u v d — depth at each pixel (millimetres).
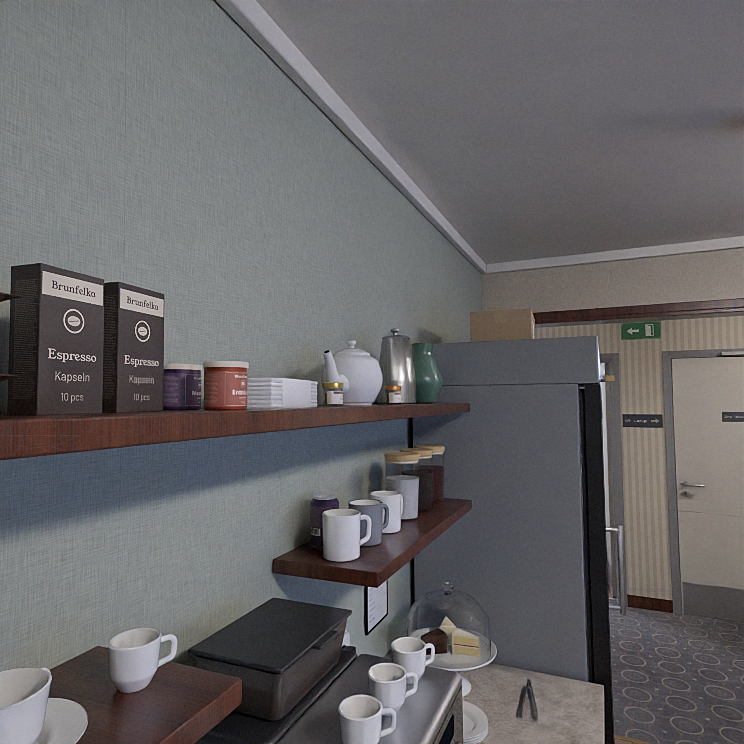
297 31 1173
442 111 1496
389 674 818
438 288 2354
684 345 4490
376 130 1597
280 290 1190
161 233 873
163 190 880
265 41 1121
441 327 2381
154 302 672
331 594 1372
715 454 4364
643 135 1648
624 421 4635
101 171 772
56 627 693
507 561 1766
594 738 1371
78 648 721
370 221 1671
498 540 1780
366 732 681
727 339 4374
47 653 682
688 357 4468
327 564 1090
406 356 1465
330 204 1424
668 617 4348
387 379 1451
